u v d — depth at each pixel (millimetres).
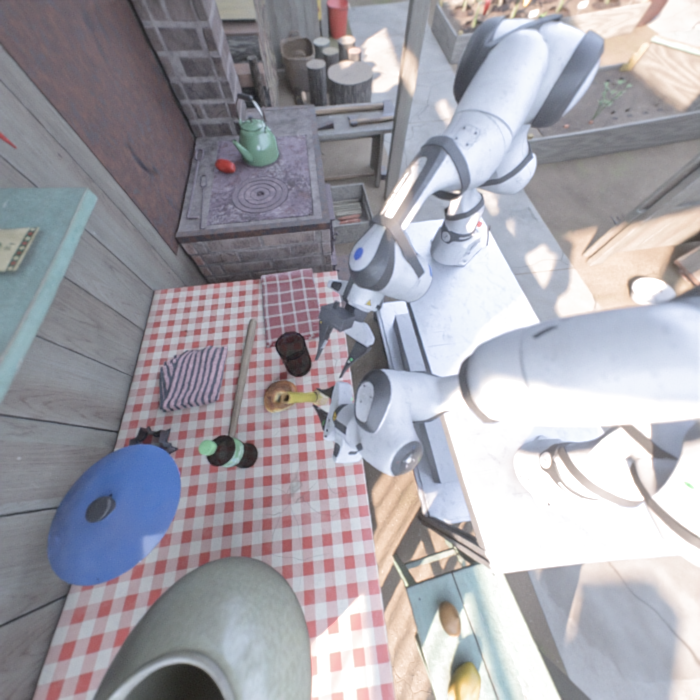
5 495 549
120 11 1090
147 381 854
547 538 675
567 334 243
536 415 267
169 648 390
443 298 997
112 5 1052
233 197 1297
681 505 392
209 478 728
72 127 786
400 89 1688
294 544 660
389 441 436
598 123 2476
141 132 1077
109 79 961
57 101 759
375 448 451
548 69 445
